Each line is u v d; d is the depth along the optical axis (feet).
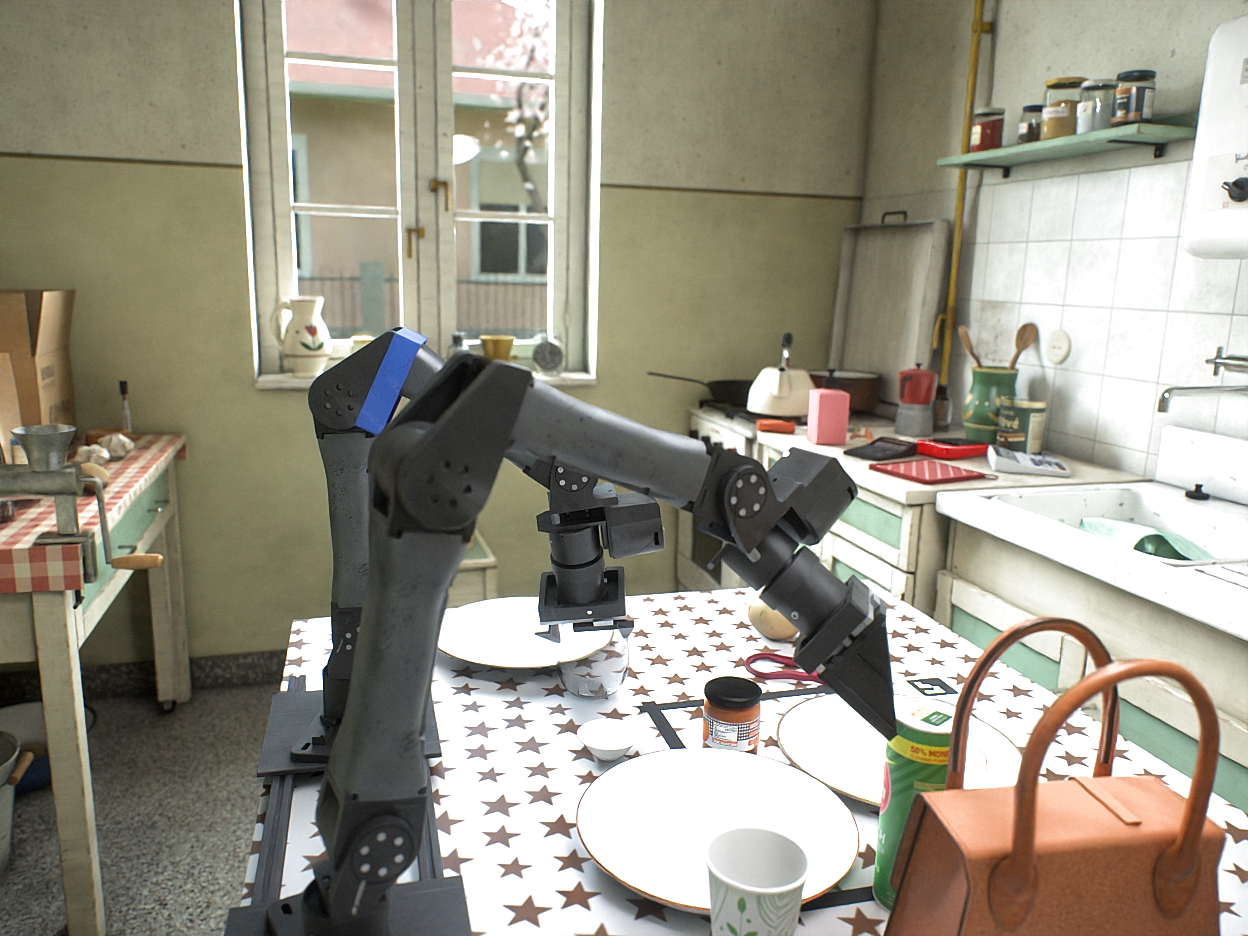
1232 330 5.890
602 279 9.444
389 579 2.049
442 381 2.204
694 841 2.930
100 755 7.875
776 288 9.988
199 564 8.921
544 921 2.582
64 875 5.503
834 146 9.844
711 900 2.300
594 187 9.406
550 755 3.467
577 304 9.897
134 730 8.308
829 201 9.954
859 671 2.553
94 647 8.810
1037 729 1.956
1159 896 2.106
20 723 7.918
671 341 9.782
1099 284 6.918
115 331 8.318
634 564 10.183
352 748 2.104
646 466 2.315
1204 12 6.024
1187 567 4.530
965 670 4.317
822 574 2.586
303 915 2.172
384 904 2.145
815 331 10.218
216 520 8.883
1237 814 3.193
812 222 9.949
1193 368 6.171
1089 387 7.045
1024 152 6.964
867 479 6.395
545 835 2.975
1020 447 7.119
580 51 9.382
